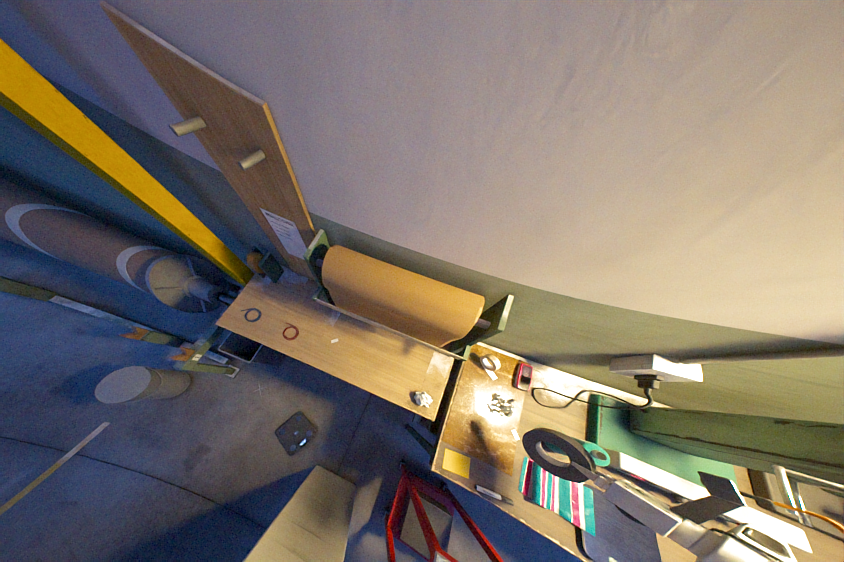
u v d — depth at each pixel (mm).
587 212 383
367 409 1676
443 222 479
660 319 535
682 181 339
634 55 276
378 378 908
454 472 780
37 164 1358
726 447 666
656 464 785
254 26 376
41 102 573
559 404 863
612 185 351
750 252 395
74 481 1567
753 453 641
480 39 290
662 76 283
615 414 828
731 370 626
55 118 585
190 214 798
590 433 824
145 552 1447
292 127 453
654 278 454
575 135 320
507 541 1445
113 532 1482
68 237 1325
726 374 643
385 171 435
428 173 407
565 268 479
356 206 539
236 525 1460
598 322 593
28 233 1357
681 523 492
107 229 1389
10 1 585
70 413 1691
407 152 394
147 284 1258
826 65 276
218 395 1712
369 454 1574
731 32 266
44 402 1717
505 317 569
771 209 353
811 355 517
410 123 362
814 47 270
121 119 701
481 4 278
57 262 2065
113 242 1325
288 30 358
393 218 523
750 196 344
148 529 1476
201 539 1449
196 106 516
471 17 284
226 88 450
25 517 1528
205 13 399
